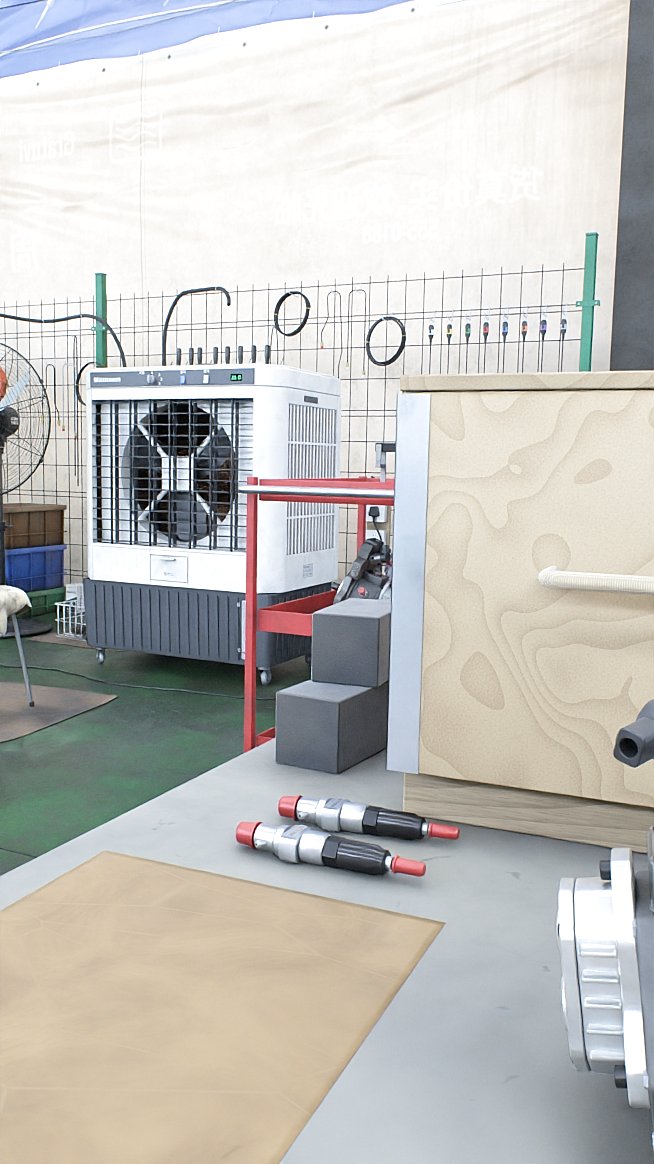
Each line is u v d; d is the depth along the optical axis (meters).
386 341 4.826
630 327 4.404
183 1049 0.477
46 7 6.006
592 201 4.770
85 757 2.924
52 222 6.172
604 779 0.698
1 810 2.470
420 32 5.050
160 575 3.983
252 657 2.514
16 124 6.225
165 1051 0.475
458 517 0.719
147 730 3.230
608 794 0.698
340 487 2.379
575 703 0.700
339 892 0.656
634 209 4.346
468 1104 0.441
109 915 0.616
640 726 0.432
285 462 3.784
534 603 0.704
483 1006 0.521
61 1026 0.495
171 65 5.711
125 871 0.682
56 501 5.827
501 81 4.893
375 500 2.343
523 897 0.654
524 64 4.837
